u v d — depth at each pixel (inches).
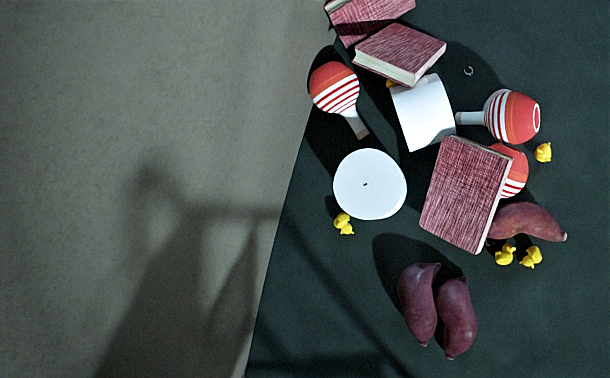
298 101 28.50
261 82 22.14
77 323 9.87
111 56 10.51
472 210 25.87
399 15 33.47
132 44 11.38
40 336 8.16
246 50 19.56
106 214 11.38
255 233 25.28
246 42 19.35
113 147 11.40
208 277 19.57
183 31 14.08
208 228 19.05
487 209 25.31
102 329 11.17
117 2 10.14
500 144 27.33
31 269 7.99
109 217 11.55
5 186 7.04
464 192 26.04
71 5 8.33
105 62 10.29
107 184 11.31
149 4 11.69
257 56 20.91
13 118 7.11
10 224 7.25
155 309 14.74
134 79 11.90
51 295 8.75
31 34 7.21
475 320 25.15
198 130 16.78
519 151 28.22
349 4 28.47
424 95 26.35
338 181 26.45
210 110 17.48
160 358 15.10
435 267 27.20
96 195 10.79
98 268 11.04
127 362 12.60
